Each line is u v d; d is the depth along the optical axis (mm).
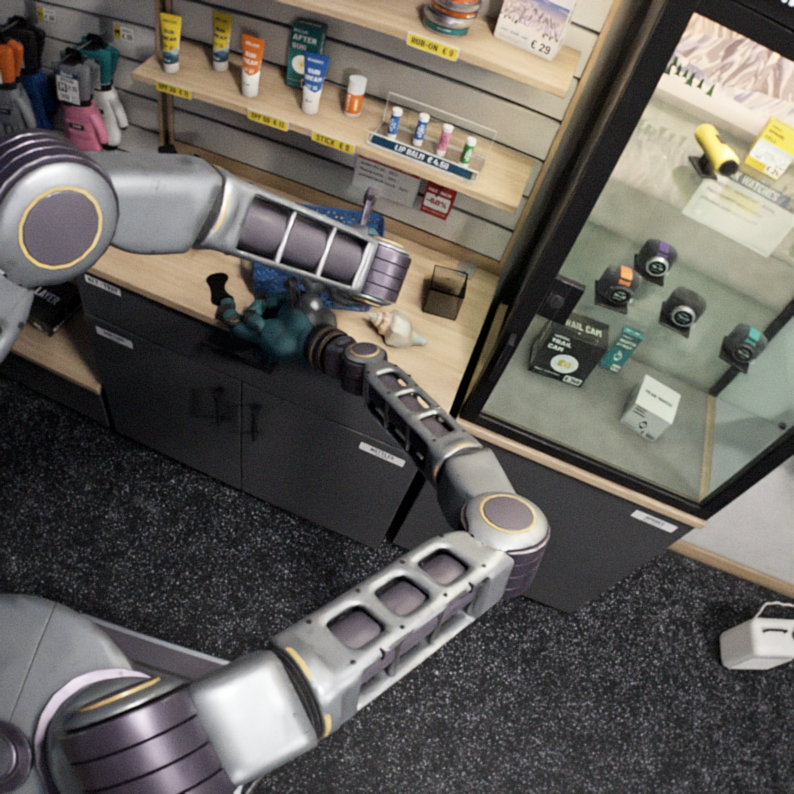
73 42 1457
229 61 1324
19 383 2116
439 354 1413
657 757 1805
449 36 1019
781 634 1871
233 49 1338
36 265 476
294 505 1946
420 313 1468
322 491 1806
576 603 1900
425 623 651
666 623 2071
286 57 1315
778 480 1782
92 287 1450
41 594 1753
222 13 1199
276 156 1535
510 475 1501
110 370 1726
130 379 1721
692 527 1408
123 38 1392
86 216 481
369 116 1286
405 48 1215
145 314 1455
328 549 2019
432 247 1589
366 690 657
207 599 1857
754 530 2001
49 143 467
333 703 567
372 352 1121
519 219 1435
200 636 1792
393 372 1097
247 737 519
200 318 1372
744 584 2206
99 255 517
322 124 1242
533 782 1716
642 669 1966
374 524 1850
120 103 1484
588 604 2066
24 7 1395
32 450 1994
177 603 1831
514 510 795
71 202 465
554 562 1747
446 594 680
